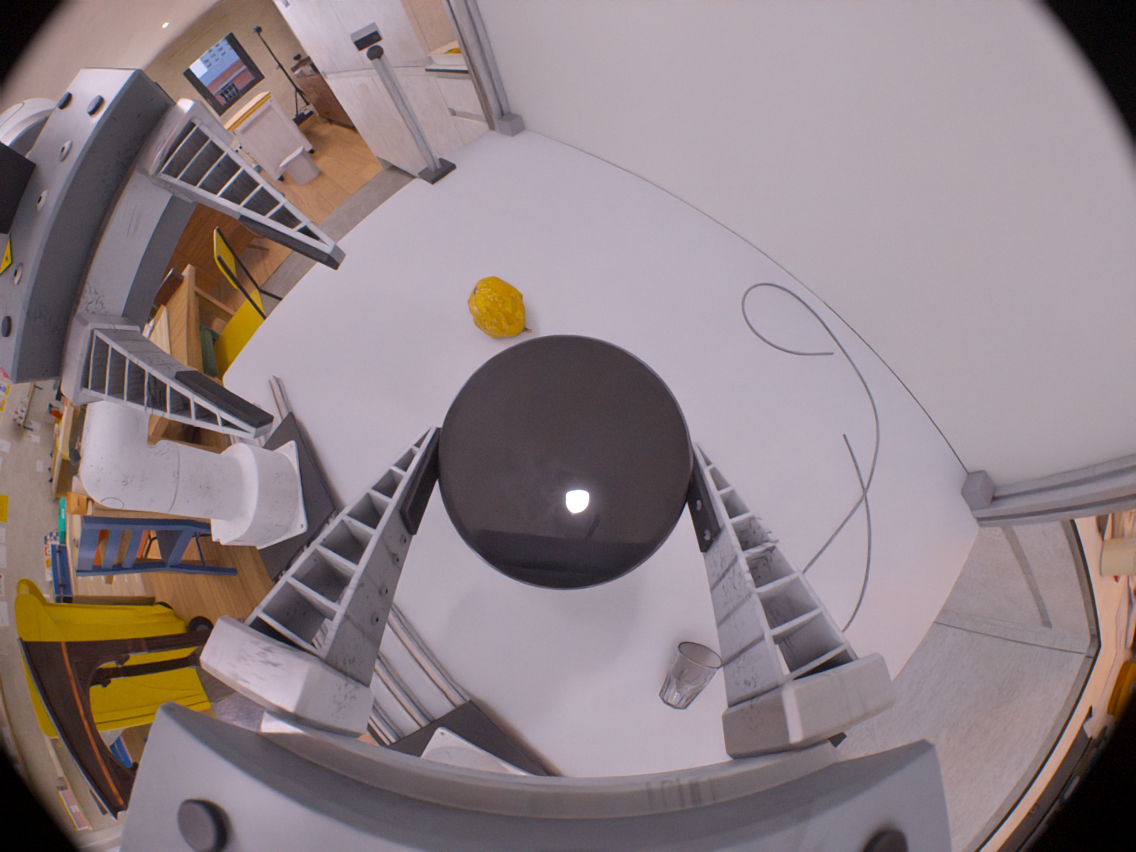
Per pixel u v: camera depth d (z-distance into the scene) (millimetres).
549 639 315
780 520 308
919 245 192
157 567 827
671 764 247
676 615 302
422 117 977
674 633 297
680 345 379
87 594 747
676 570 315
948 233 154
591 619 315
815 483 310
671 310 393
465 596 341
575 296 419
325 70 1049
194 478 238
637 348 386
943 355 232
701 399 358
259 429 69
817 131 203
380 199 1850
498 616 330
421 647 322
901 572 255
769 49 164
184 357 717
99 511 475
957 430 254
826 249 303
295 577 53
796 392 341
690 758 246
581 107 414
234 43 1399
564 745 274
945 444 278
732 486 82
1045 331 93
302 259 1845
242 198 59
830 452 315
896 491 283
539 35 318
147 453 185
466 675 314
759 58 180
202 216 1361
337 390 445
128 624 680
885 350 314
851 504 294
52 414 1096
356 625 51
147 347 56
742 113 252
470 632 329
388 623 325
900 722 411
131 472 162
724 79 229
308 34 761
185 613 1289
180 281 900
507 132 548
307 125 2777
